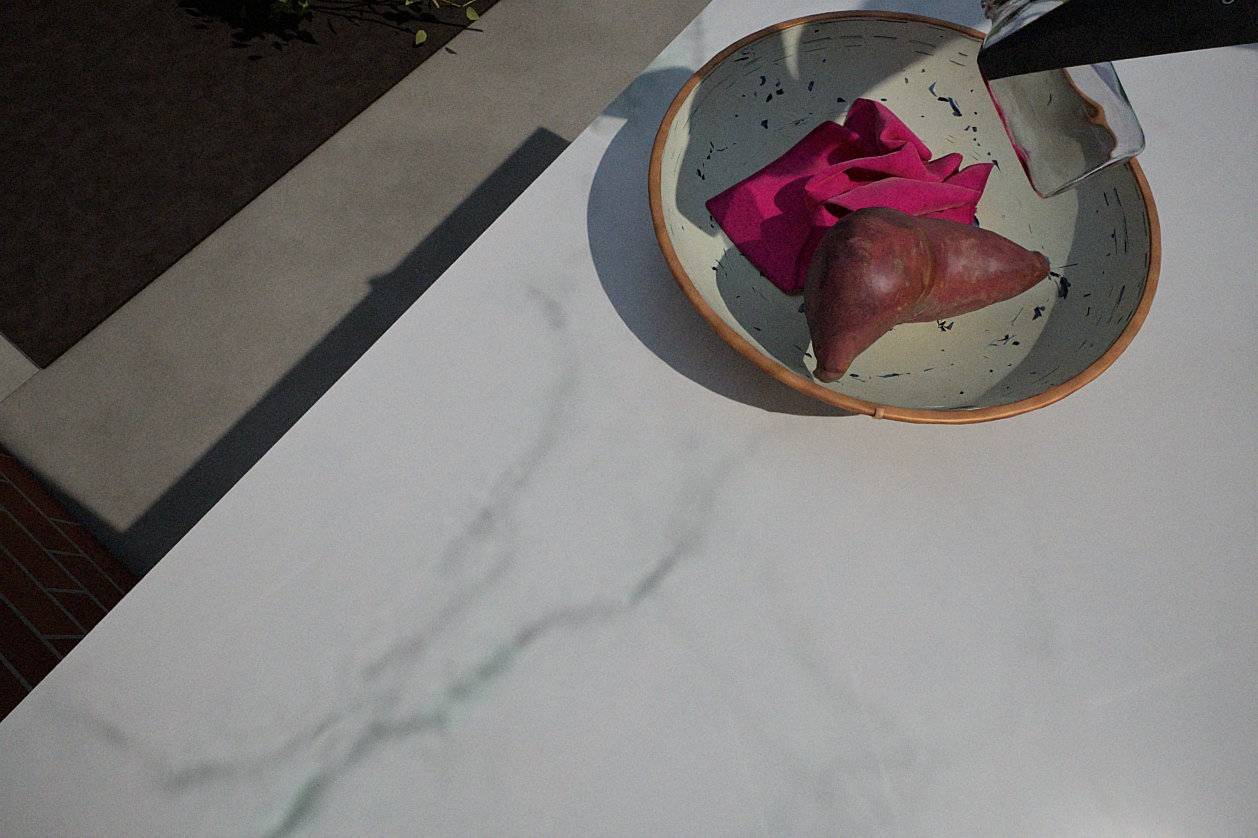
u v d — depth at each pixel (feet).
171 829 0.965
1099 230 1.257
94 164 4.746
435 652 1.066
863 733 1.034
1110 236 1.238
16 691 2.275
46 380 4.114
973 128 1.418
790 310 1.281
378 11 5.419
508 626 1.084
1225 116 1.562
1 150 4.777
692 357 1.284
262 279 4.431
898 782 1.008
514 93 5.133
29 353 4.155
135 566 3.688
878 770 1.014
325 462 1.186
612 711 1.038
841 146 1.408
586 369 1.269
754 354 1.059
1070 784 1.012
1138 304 1.112
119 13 5.347
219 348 4.225
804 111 1.442
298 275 4.449
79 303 4.301
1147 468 1.215
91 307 4.292
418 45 5.277
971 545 1.152
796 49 1.394
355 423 1.216
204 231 4.541
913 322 1.210
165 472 3.901
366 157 4.856
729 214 1.342
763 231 1.353
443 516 1.153
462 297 1.326
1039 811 0.997
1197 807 1.004
